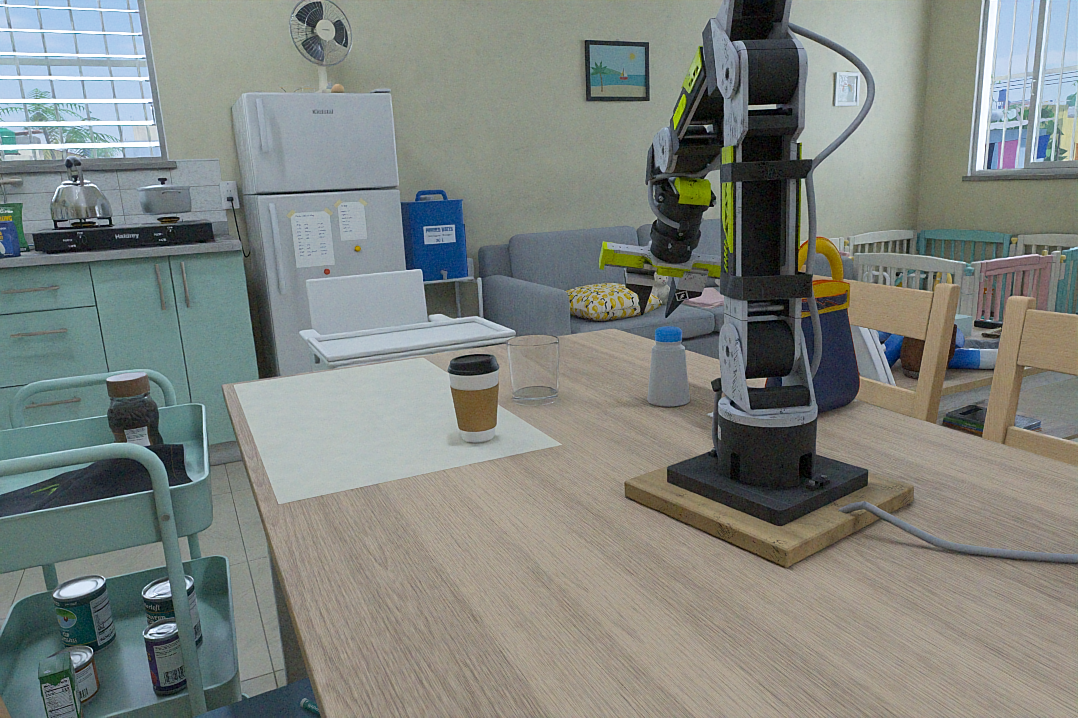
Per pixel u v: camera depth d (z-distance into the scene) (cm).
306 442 101.8
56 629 128.4
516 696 50.2
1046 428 267.1
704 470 77.7
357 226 306.5
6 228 260.4
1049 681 49.3
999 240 474.7
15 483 116.6
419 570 67.0
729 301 76.2
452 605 61.2
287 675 141.8
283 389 129.2
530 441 98.3
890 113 501.5
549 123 398.4
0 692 111.1
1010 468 83.1
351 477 88.9
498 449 95.9
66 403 277.2
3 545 87.8
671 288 109.2
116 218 321.3
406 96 364.0
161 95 320.2
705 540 70.1
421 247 351.6
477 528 74.6
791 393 72.6
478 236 393.1
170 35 317.5
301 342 305.6
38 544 89.3
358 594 63.5
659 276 369.9
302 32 314.6
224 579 137.7
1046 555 63.4
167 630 110.6
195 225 288.7
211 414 299.6
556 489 83.0
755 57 68.4
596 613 59.2
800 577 63.1
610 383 123.8
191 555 136.0
